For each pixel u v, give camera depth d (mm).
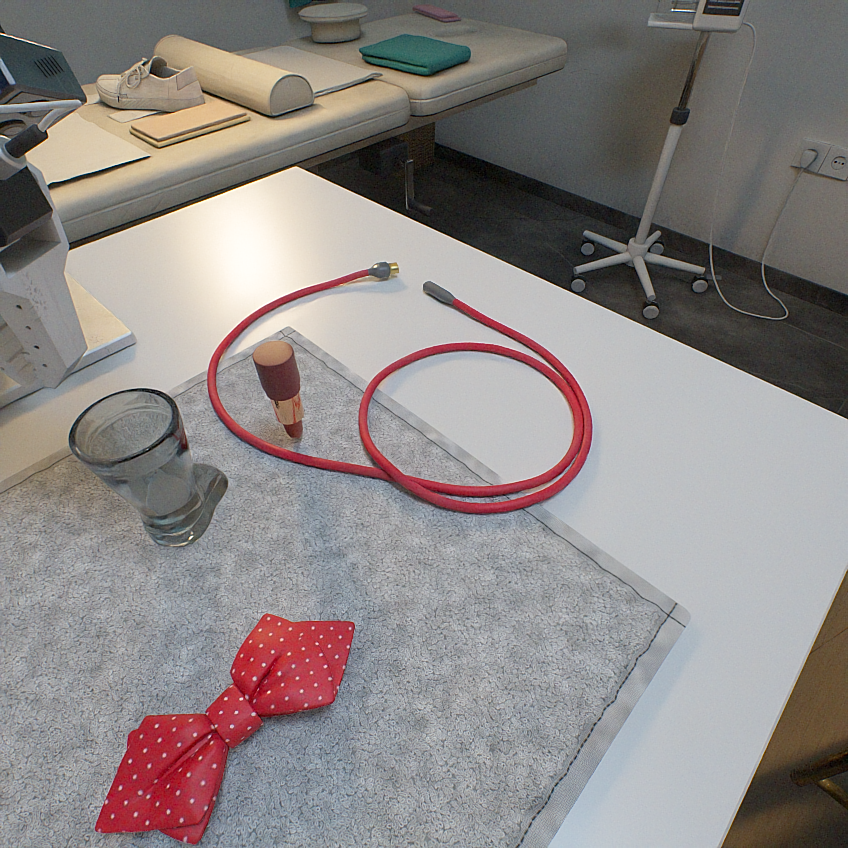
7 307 211
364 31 1716
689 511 324
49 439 365
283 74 1159
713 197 1998
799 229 1857
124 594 285
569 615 277
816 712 588
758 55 1689
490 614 277
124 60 1924
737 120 1818
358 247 536
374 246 537
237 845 214
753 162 1849
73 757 235
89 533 311
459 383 401
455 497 327
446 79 1390
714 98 1832
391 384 401
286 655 243
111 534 310
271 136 1131
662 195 2127
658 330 1839
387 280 496
